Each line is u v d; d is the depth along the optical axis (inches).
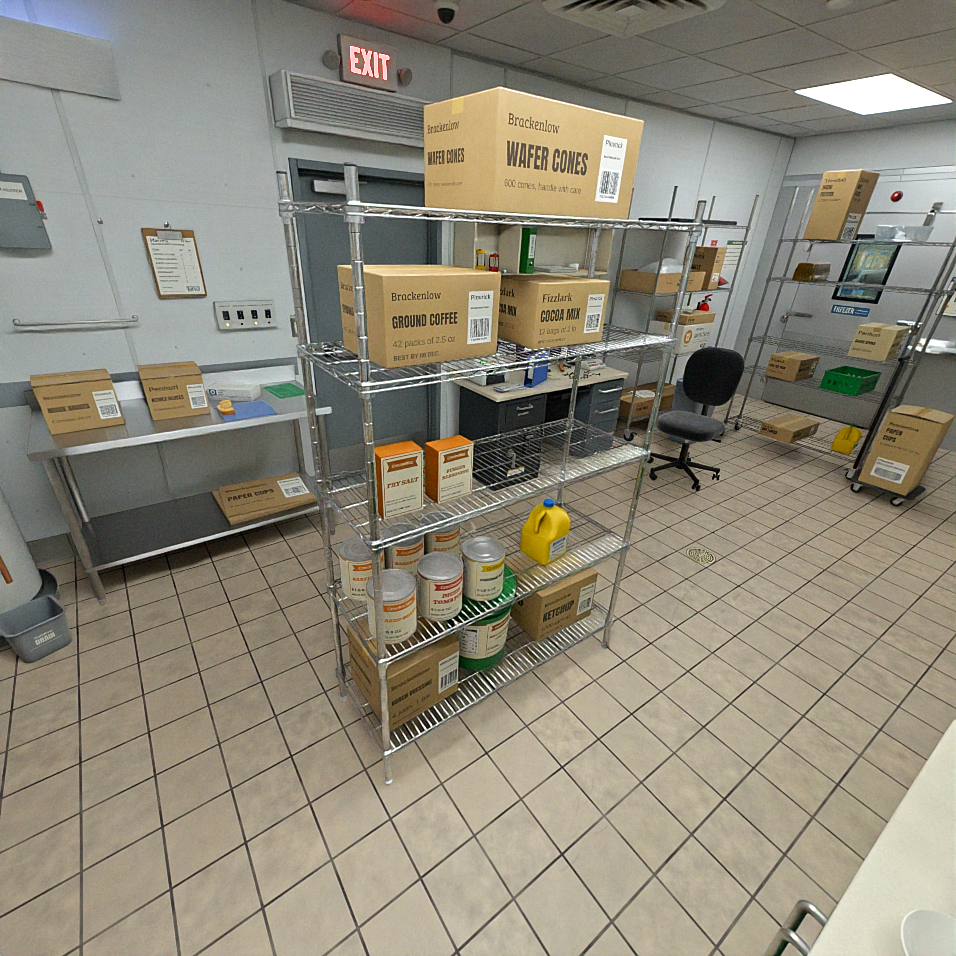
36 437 89.42
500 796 71.18
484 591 70.25
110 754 74.73
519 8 96.70
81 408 91.61
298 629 97.77
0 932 57.22
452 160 51.20
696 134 178.97
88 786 70.72
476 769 74.44
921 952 29.37
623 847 66.31
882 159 194.05
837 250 209.50
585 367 170.54
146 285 104.13
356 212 38.69
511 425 144.93
